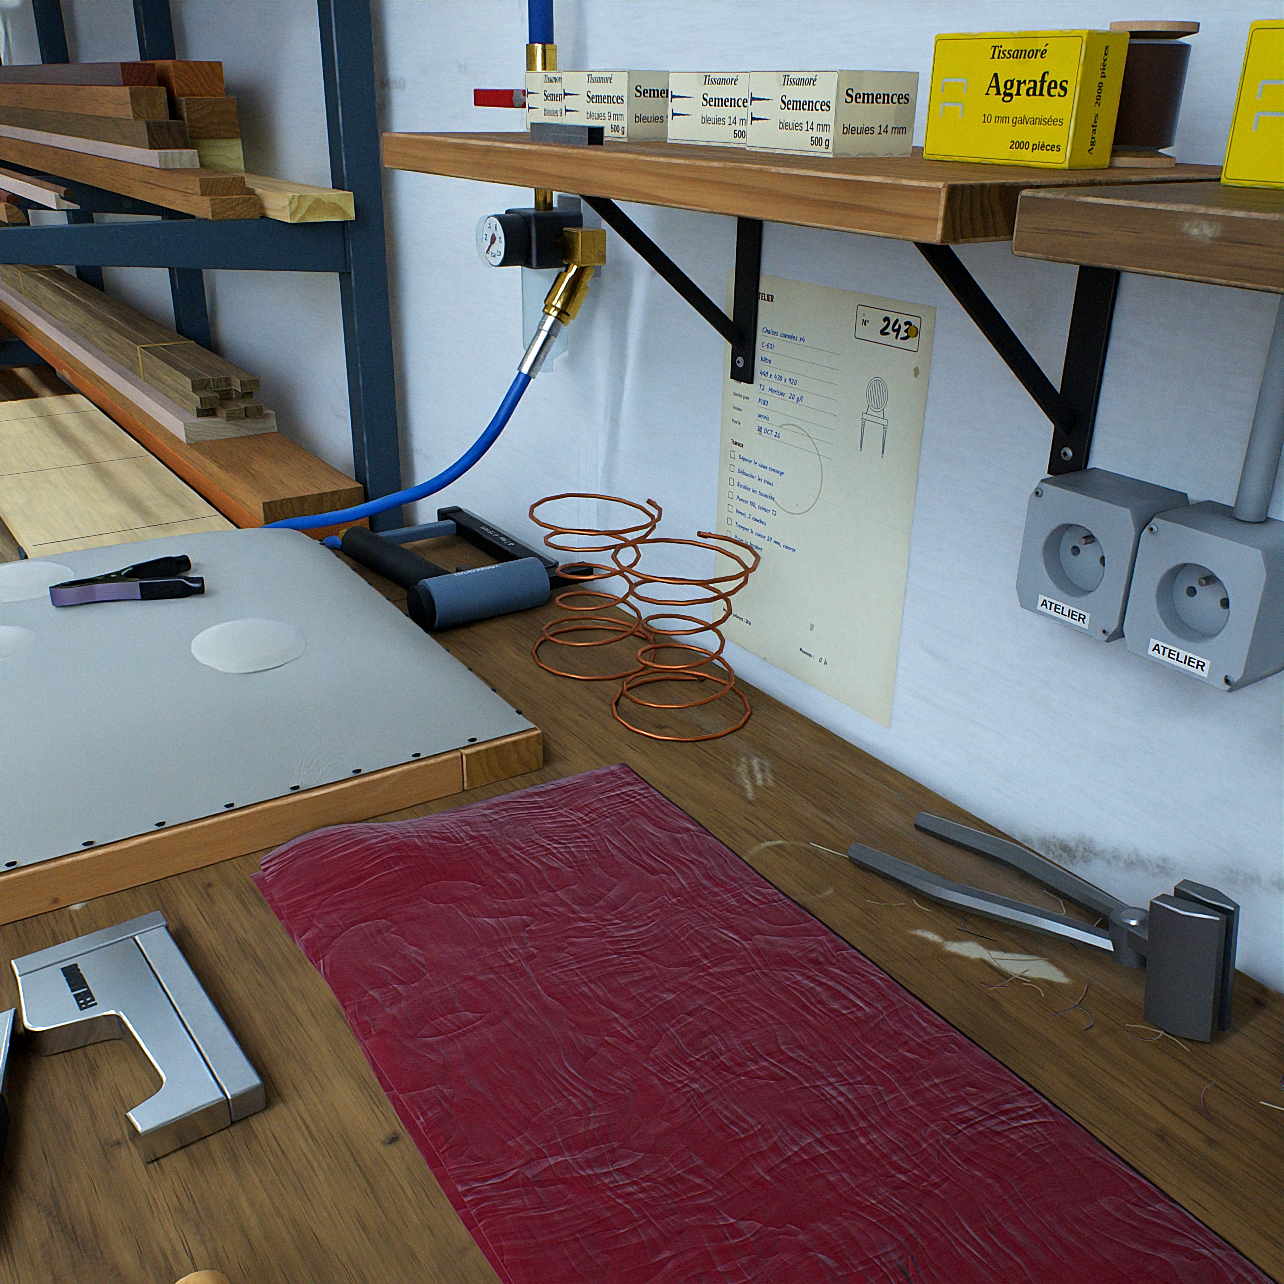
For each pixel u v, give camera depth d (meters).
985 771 0.822
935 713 0.849
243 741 0.756
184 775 0.735
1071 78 0.520
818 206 0.500
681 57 0.915
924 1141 0.552
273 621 0.861
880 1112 0.567
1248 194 0.417
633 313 1.040
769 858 0.759
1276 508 0.617
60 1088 0.576
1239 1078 0.594
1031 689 0.774
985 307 0.622
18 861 0.683
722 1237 0.504
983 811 0.832
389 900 0.704
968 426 0.769
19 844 0.687
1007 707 0.794
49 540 1.353
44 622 0.854
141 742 0.734
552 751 0.876
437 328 1.353
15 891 0.682
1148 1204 0.521
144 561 0.967
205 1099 0.547
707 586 0.928
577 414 1.150
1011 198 0.466
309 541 1.060
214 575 0.940
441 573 1.086
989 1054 0.605
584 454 1.156
